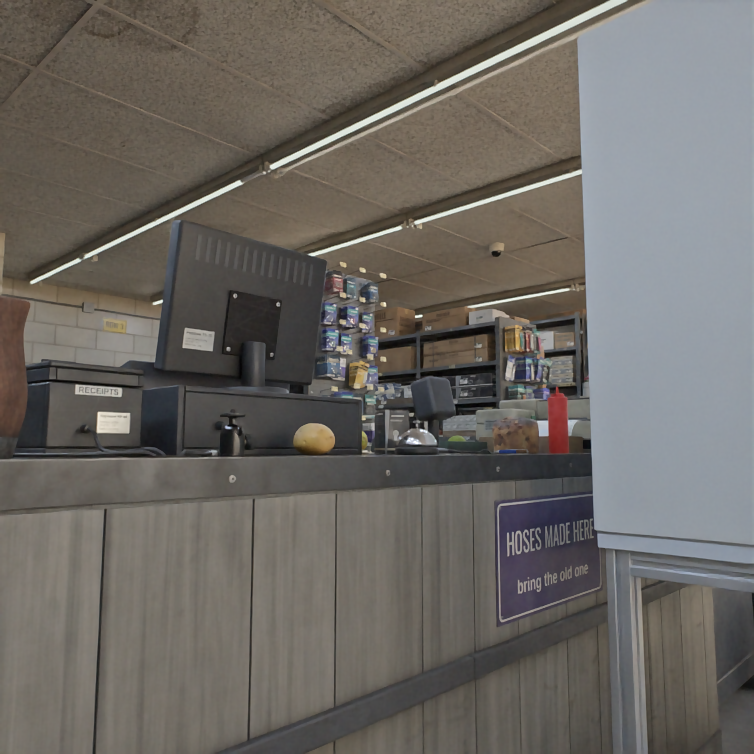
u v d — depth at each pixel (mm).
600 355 1243
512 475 1336
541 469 1422
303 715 904
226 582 832
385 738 1016
